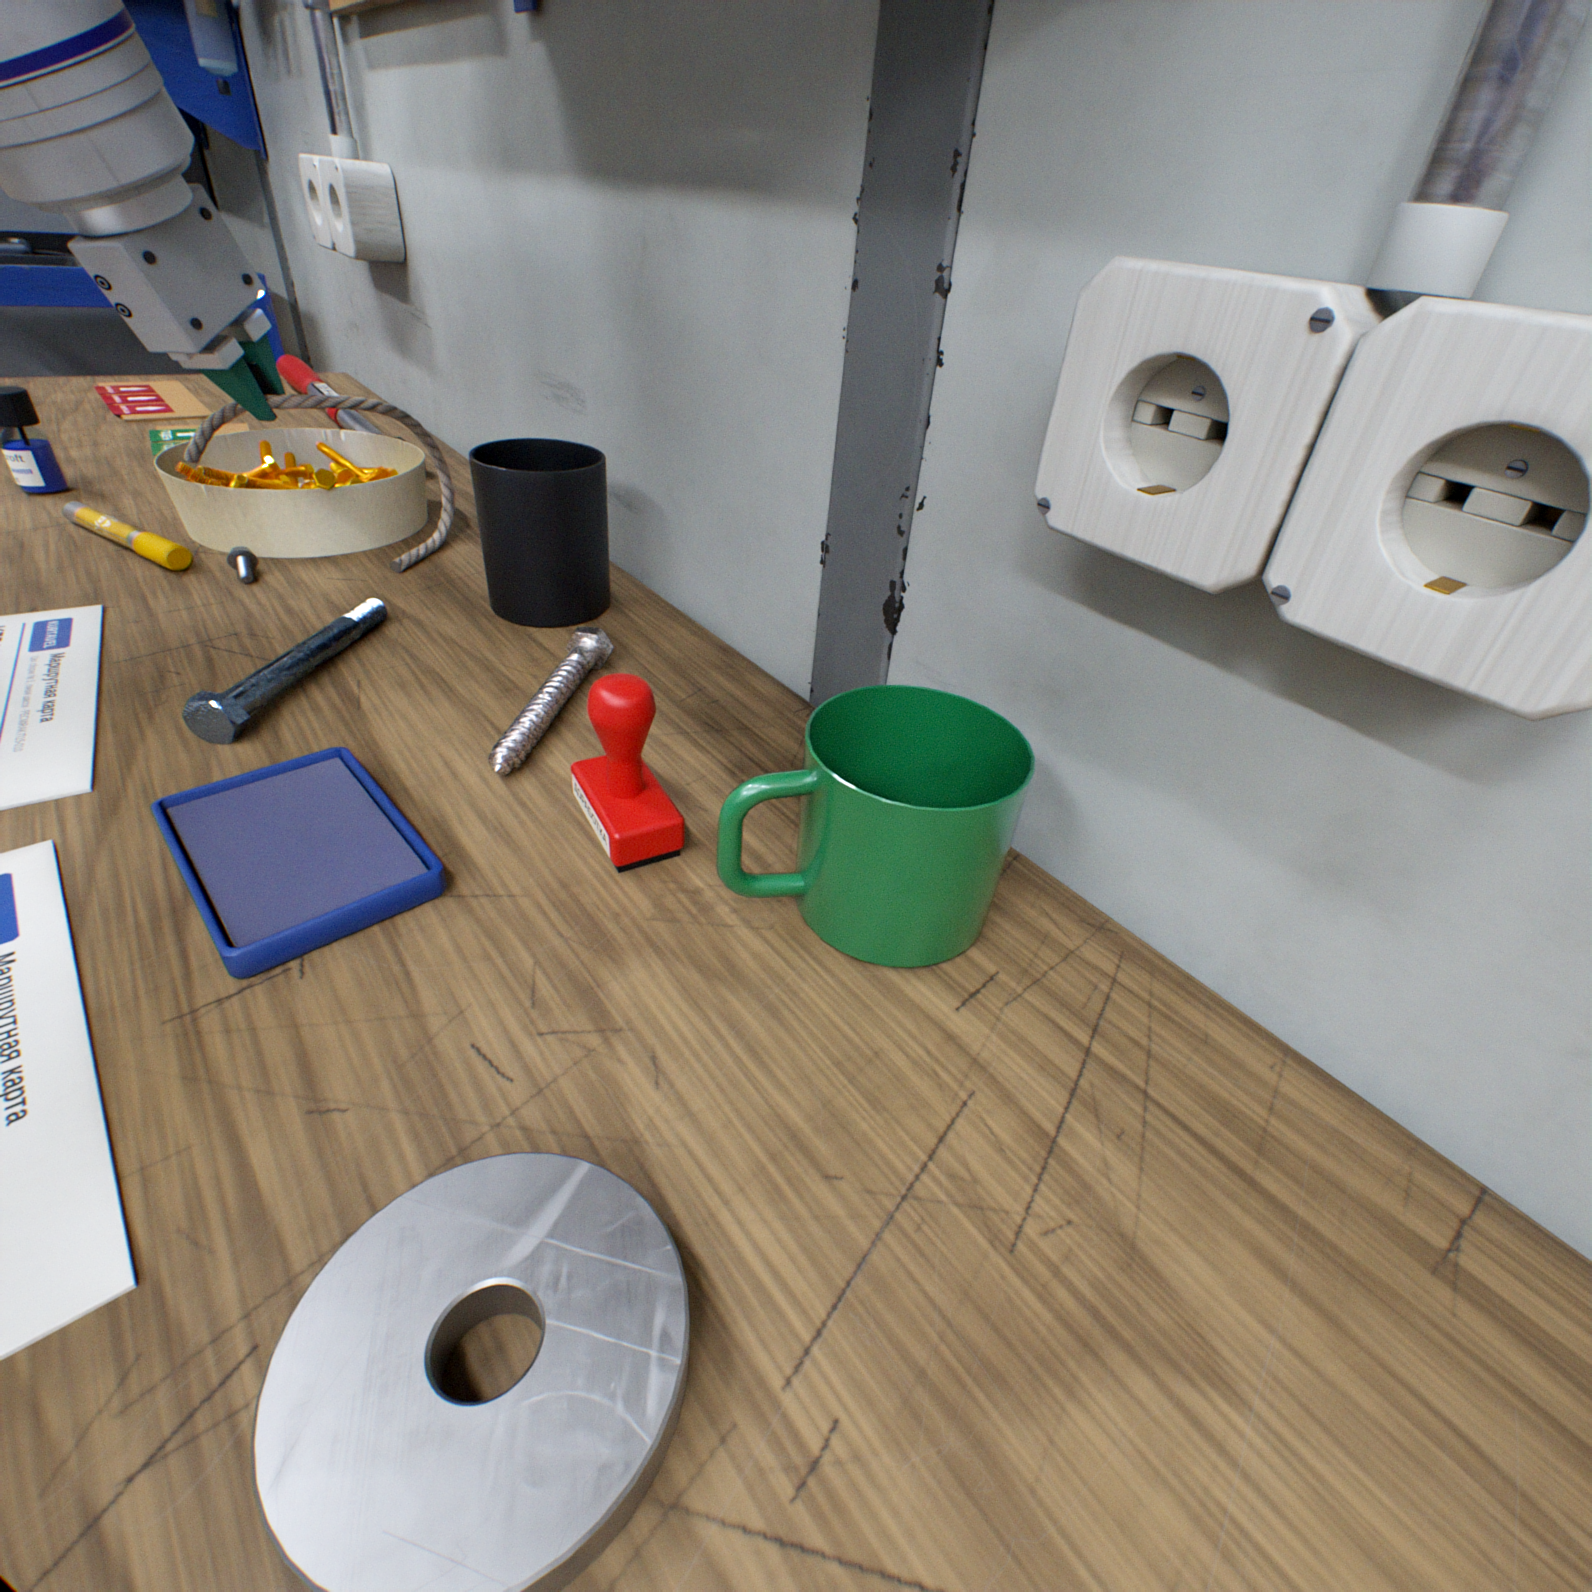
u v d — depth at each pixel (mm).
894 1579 174
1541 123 194
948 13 299
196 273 466
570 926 319
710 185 431
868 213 354
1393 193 219
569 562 508
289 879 309
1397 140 215
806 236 389
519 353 676
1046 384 315
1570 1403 215
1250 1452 199
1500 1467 202
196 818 331
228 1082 251
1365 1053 294
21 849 319
